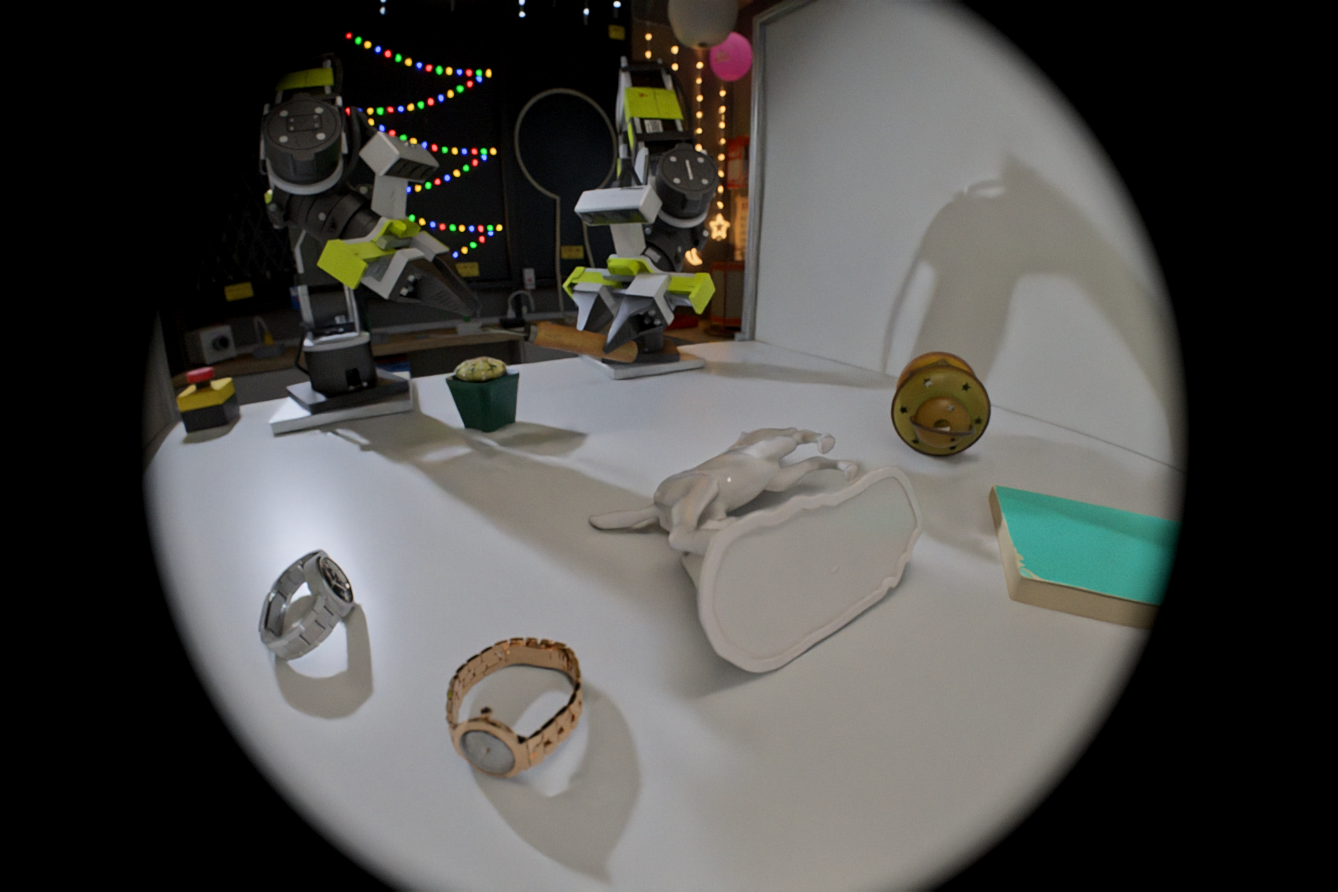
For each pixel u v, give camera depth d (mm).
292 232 522
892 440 524
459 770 182
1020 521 329
